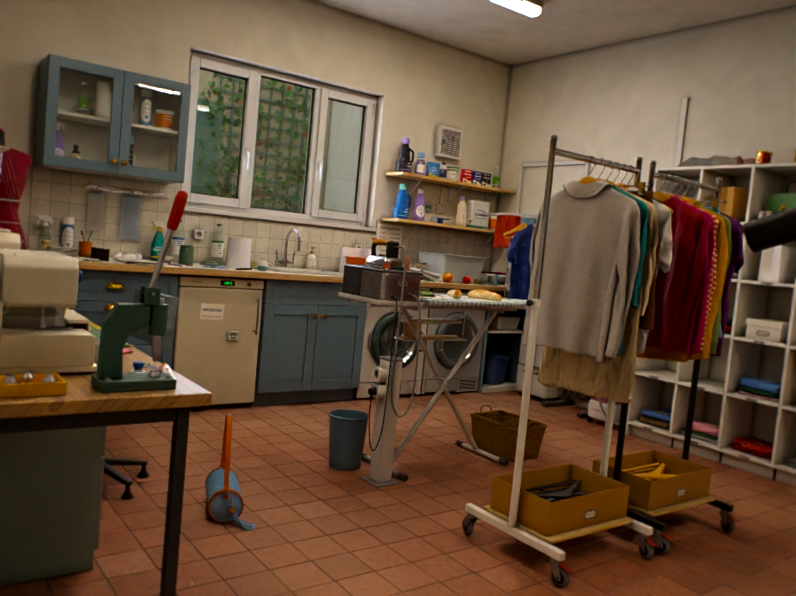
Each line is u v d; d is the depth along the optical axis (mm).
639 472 3378
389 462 3371
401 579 2416
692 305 2852
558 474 3015
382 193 5737
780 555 2951
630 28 5129
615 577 2592
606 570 2644
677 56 5079
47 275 1651
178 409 1630
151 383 1606
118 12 4402
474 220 6132
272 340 4604
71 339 1676
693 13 4717
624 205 2549
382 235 5772
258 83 5102
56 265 1665
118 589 2176
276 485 3210
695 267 2807
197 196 4901
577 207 2722
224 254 4980
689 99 4989
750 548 2994
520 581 2486
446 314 5517
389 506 3085
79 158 4079
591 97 5684
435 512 3064
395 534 2790
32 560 2162
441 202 6100
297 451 3752
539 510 2583
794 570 2808
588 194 2671
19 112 4139
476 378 5790
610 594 2452
